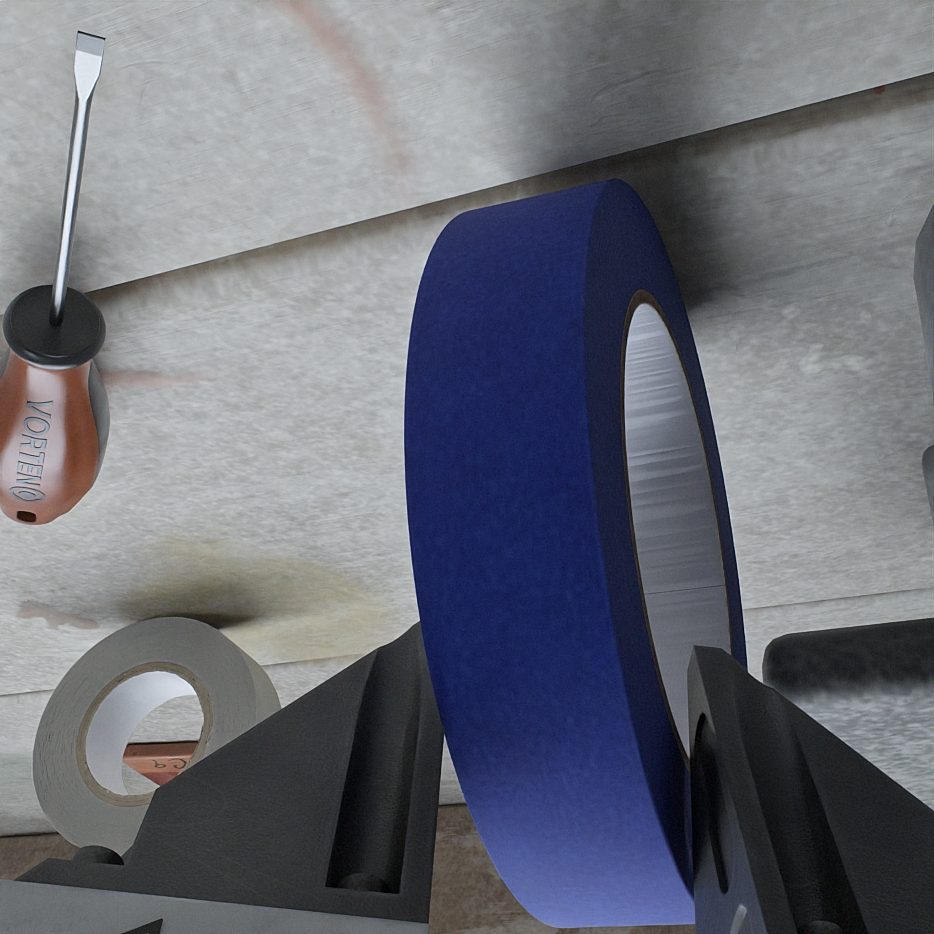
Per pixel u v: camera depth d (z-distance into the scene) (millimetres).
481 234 179
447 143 211
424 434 159
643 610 165
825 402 276
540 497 151
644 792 154
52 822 365
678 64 195
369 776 153
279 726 153
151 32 193
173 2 187
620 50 193
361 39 192
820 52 192
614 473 160
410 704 164
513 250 172
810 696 242
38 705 474
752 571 351
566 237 170
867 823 148
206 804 139
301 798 141
